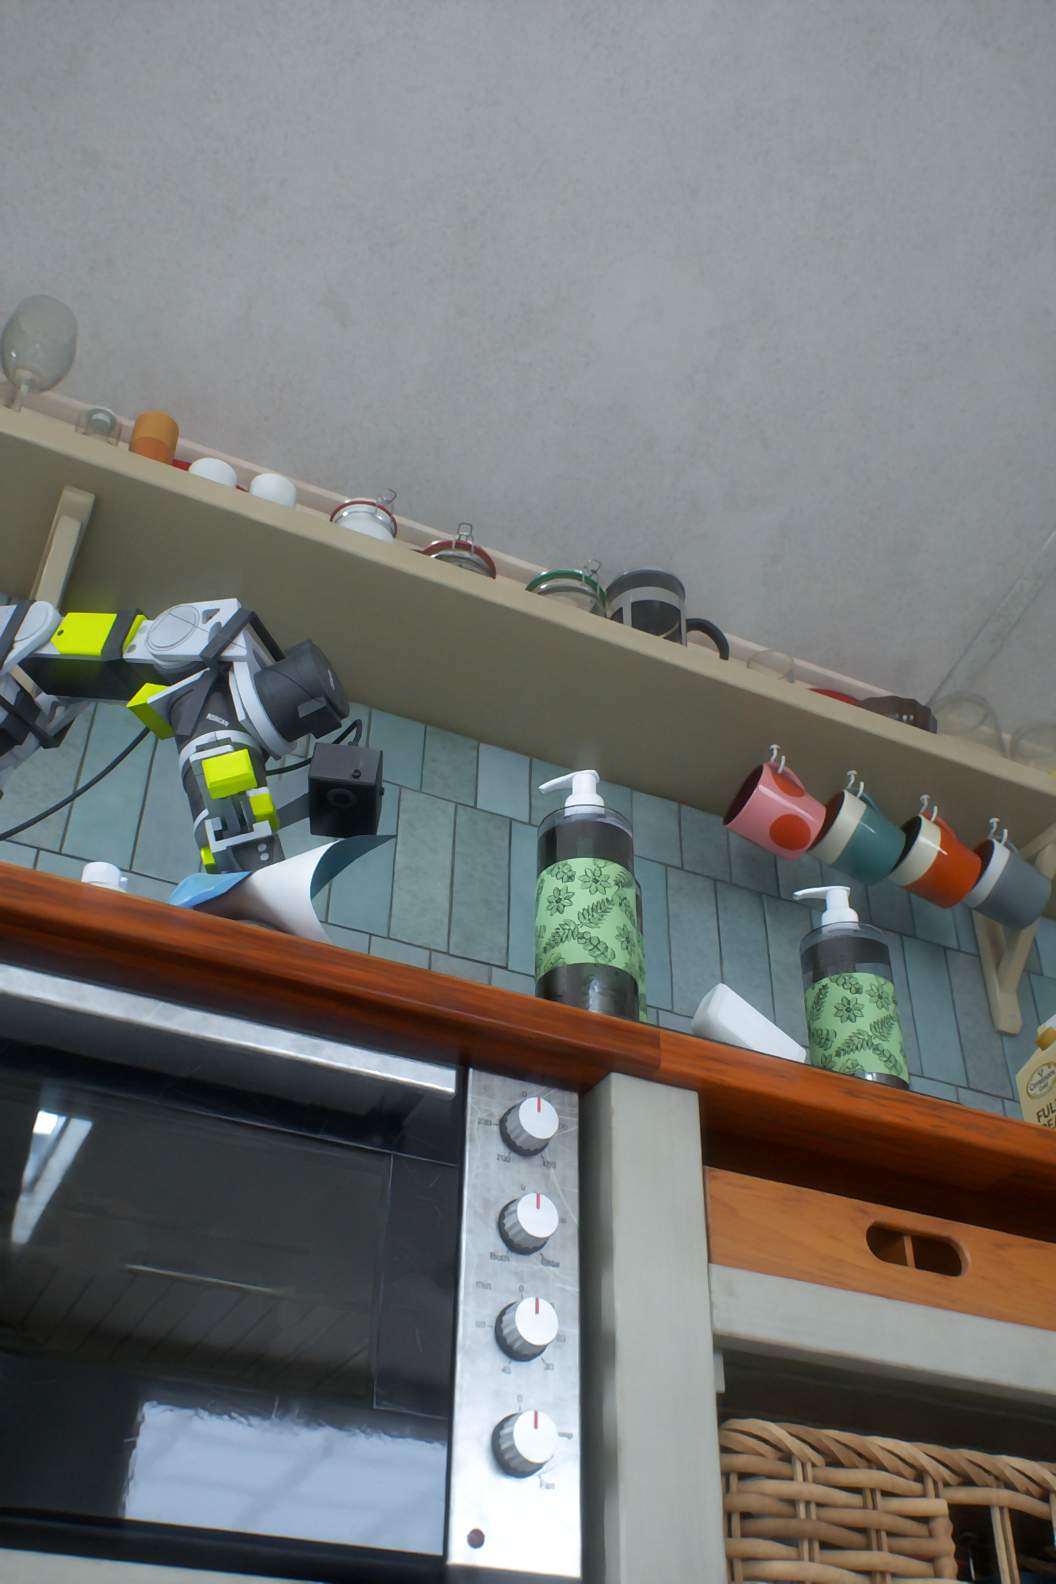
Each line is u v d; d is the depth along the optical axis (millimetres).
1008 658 2151
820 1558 810
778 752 1827
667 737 1808
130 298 1717
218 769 956
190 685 1068
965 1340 907
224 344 1761
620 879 1001
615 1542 751
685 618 1862
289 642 1688
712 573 2016
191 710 1055
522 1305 788
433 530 1933
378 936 1597
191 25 1555
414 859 1672
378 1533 711
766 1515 853
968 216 1758
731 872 1878
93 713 1597
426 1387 760
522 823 1774
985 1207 1054
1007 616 2097
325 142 1637
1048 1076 1354
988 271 1800
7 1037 765
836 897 1181
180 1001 818
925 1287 924
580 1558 748
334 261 1715
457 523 1932
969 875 1793
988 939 1987
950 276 1799
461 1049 885
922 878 1792
